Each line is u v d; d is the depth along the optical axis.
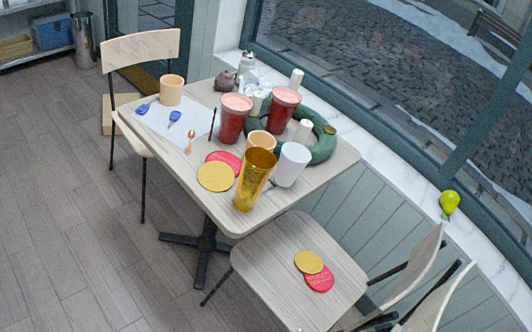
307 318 0.856
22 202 1.765
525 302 0.607
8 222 1.677
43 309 1.364
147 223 1.659
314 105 1.257
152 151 0.935
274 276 0.951
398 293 0.583
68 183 1.852
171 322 1.321
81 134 2.144
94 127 2.190
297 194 0.801
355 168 1.090
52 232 1.632
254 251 1.012
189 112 1.036
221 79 1.090
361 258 1.204
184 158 0.893
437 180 0.928
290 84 0.947
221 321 1.315
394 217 0.998
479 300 0.731
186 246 1.564
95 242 1.589
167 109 1.048
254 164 0.722
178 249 1.554
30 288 1.430
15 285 1.439
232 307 1.353
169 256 1.530
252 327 1.290
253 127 0.912
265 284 0.935
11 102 2.447
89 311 1.359
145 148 1.344
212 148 0.920
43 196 1.791
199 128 0.979
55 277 1.467
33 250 1.562
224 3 1.359
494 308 0.677
